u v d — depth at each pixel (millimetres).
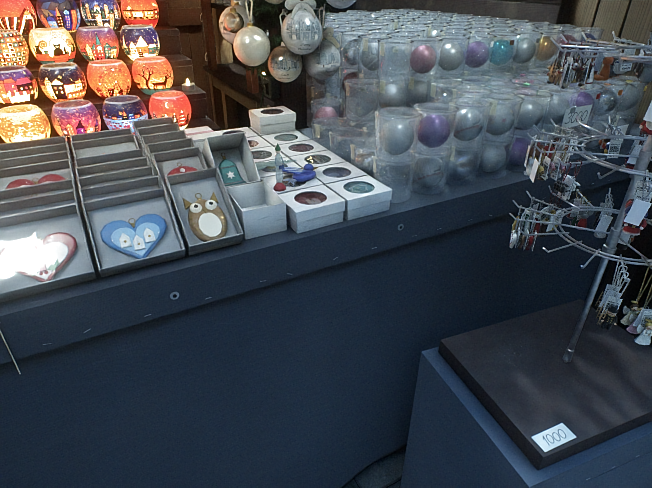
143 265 719
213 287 767
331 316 959
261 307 857
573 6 1586
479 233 1077
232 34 1190
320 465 1184
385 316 1057
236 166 953
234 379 916
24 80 1129
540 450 784
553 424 829
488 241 1110
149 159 937
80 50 1275
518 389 899
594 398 881
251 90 1770
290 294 877
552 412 852
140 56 1329
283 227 827
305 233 823
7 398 694
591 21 1545
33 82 1155
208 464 1000
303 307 909
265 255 789
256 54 1064
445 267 1079
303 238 812
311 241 824
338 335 997
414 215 923
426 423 1084
